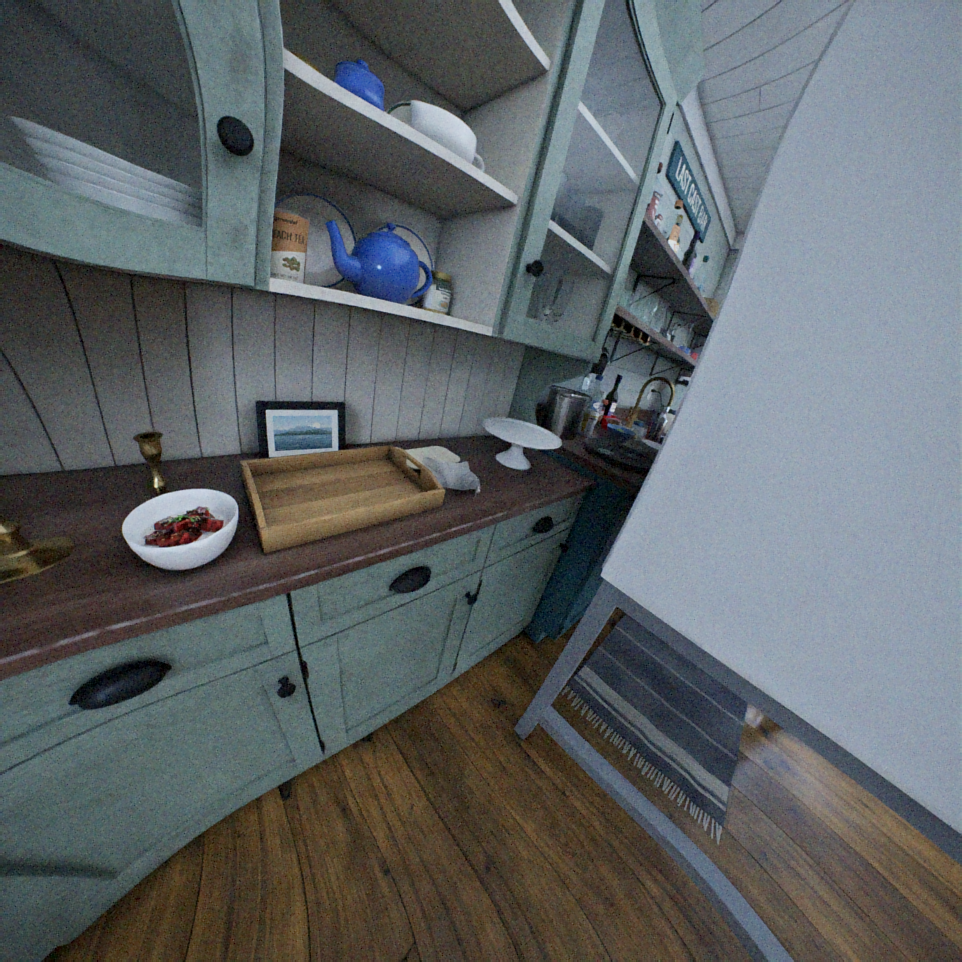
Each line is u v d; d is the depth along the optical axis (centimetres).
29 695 26.0
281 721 55.6
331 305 67.0
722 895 52.9
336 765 78.1
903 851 81.6
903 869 78.2
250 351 60.2
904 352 28.7
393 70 49.5
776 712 43.8
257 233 33.1
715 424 46.8
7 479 39.7
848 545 35.2
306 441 70.1
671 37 53.9
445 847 66.1
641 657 139.8
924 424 28.4
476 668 120.1
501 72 47.6
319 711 62.8
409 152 42.9
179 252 27.7
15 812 30.3
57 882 37.3
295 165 48.8
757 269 38.6
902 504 30.5
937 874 79.9
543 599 130.9
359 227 62.3
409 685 88.1
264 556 43.7
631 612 63.4
